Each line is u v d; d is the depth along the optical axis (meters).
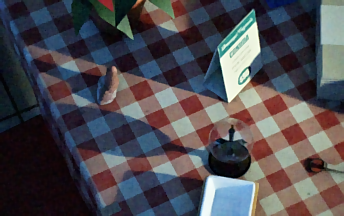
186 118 1.824
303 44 1.898
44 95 1.873
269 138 1.798
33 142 2.142
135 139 1.805
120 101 1.846
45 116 1.942
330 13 1.828
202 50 1.898
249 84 1.857
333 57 1.780
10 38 2.034
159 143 1.800
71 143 1.806
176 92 1.853
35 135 2.151
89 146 1.800
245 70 1.828
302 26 1.919
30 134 2.152
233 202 1.708
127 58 1.894
